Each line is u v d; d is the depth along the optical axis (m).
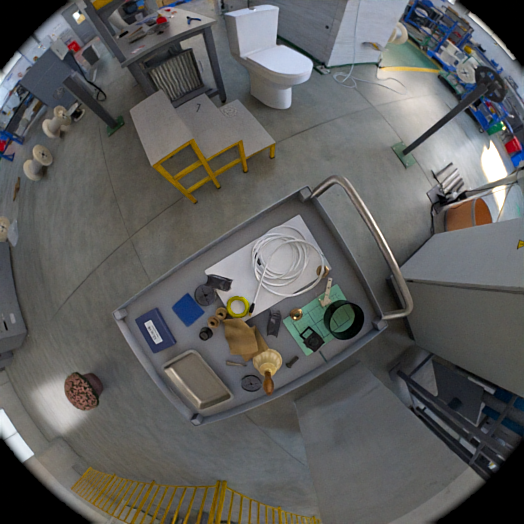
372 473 0.363
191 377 0.501
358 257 1.282
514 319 0.257
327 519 0.197
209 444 1.202
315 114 1.337
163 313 0.511
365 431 0.638
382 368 1.239
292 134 1.326
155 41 0.519
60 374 1.216
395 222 1.294
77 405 0.844
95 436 1.166
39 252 1.288
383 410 0.699
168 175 0.840
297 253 0.516
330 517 0.204
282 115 1.335
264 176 1.309
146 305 0.512
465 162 1.333
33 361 1.208
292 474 1.172
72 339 1.245
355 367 1.209
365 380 1.019
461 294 0.570
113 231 1.294
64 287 1.271
